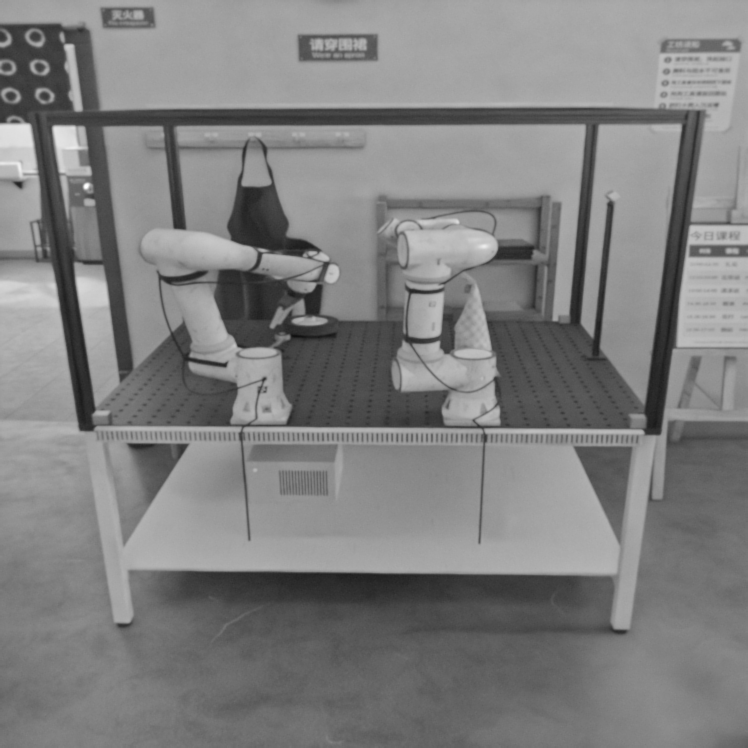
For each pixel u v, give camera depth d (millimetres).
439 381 2273
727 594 2932
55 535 3352
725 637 2697
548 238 3903
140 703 2413
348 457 3552
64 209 2246
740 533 3343
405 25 3562
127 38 3606
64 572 3088
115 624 2779
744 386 4170
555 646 2657
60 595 2944
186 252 2214
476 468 3440
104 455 2515
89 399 2434
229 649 2649
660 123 2091
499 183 3810
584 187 3338
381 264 3642
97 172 3819
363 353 3152
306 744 2256
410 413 2545
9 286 7900
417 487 3273
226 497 3198
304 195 3851
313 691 2459
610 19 3535
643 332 4072
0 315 6824
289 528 2963
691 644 2663
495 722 2333
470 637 2703
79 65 3642
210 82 3668
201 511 3089
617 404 2612
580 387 2768
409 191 3833
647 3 3508
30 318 6725
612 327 4066
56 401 4855
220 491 3247
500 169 3786
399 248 2235
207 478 3360
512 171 3788
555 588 2972
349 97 3680
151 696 2441
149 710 2385
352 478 3354
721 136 3709
